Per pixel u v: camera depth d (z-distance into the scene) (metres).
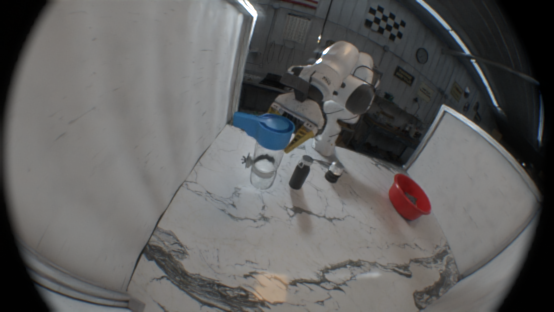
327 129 1.008
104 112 0.180
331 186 0.849
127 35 0.158
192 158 0.675
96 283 0.110
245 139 1.019
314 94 0.314
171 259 0.361
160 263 0.335
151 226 0.401
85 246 0.122
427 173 1.023
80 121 0.124
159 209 0.454
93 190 0.171
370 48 2.266
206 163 0.755
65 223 0.086
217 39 0.534
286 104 0.341
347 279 0.429
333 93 0.317
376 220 0.700
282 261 0.465
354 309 0.326
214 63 0.603
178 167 0.558
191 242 0.434
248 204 0.631
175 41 0.308
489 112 1.795
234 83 1.000
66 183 0.103
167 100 0.385
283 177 0.818
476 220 0.395
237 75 0.977
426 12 1.187
